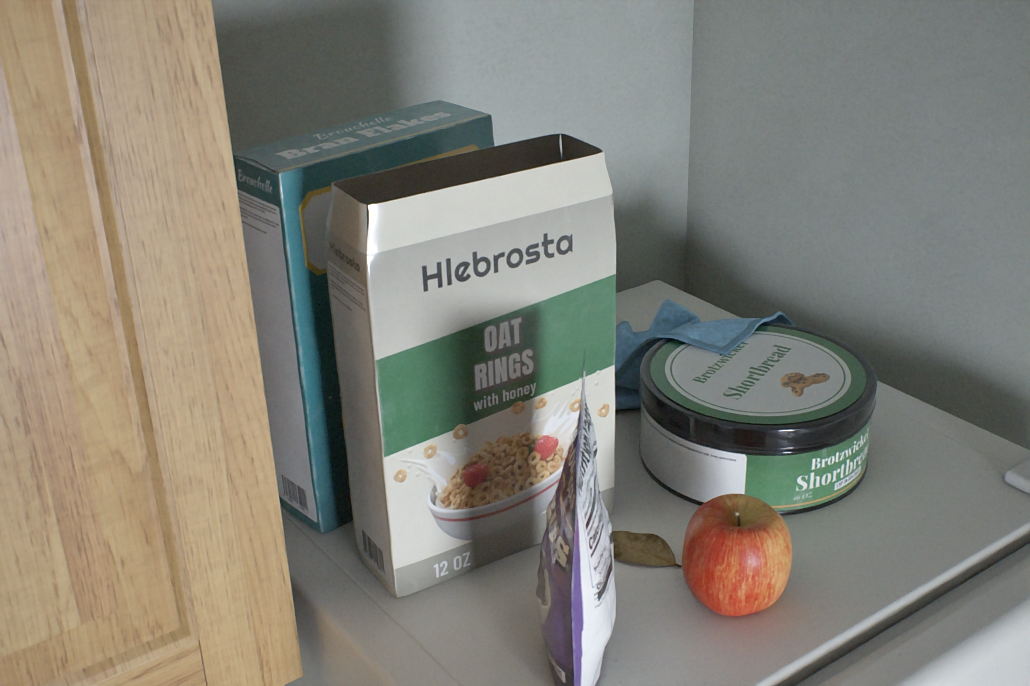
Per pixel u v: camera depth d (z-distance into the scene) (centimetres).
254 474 82.3
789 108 127.3
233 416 79.7
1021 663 87.5
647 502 99.5
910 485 100.7
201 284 75.2
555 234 84.6
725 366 103.0
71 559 76.6
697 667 82.2
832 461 96.7
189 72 70.1
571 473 76.2
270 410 95.8
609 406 93.3
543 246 84.4
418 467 85.6
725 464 96.1
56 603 77.0
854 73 119.4
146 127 69.8
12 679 77.6
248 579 85.0
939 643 84.0
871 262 124.4
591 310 88.8
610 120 132.8
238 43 105.3
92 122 68.3
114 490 77.0
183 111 70.7
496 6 119.3
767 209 134.0
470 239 81.0
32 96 66.0
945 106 112.2
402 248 78.6
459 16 117.2
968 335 117.4
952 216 115.0
